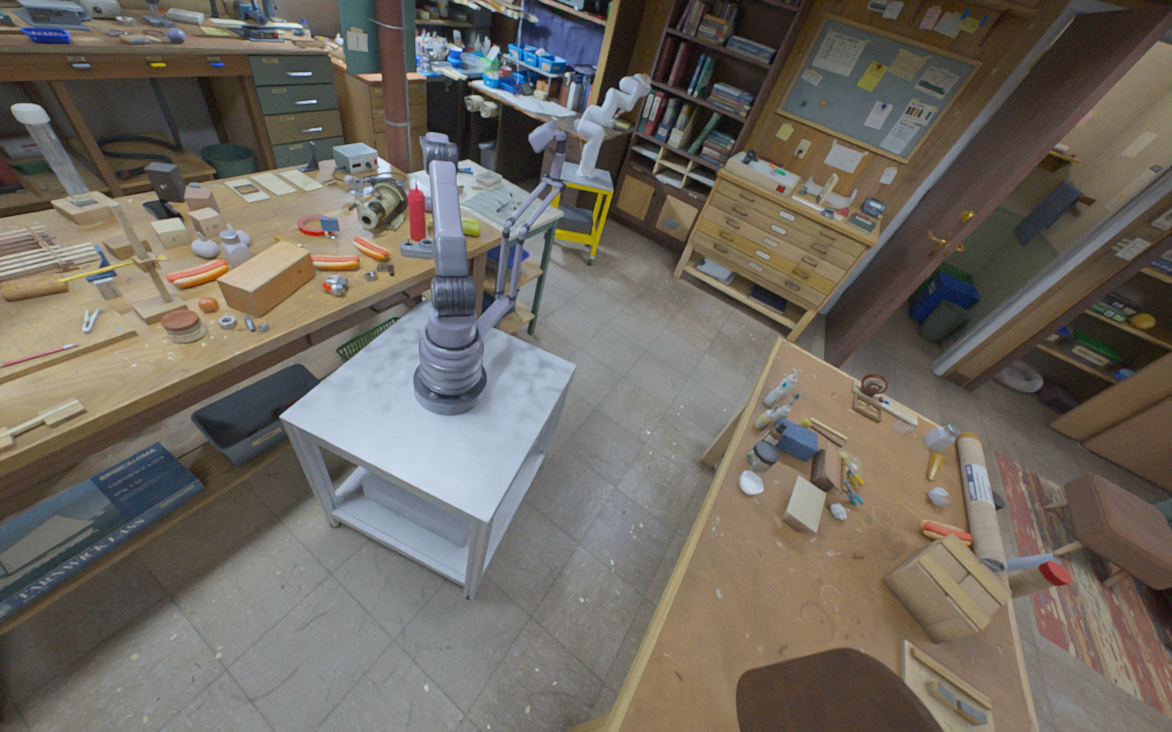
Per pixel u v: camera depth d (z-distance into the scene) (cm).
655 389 232.6
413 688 121.0
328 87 257.9
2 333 84.1
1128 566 194.6
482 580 145.0
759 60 260.6
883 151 269.9
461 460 105.1
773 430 113.9
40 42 164.7
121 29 194.4
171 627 118.1
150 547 129.8
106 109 229.2
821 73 268.6
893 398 280.5
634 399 223.4
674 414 222.5
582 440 196.6
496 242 158.4
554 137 115.2
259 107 235.9
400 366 121.5
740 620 84.0
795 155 298.5
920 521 113.3
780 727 62.3
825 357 291.6
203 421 132.6
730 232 282.3
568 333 249.0
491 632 135.0
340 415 106.0
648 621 148.2
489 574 146.9
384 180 142.6
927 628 90.5
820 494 105.4
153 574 125.4
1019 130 201.4
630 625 146.0
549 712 124.4
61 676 106.8
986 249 365.6
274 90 235.7
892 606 93.8
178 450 131.4
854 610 91.1
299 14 277.4
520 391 125.4
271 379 145.0
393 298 133.1
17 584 96.4
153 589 122.9
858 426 135.4
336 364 168.3
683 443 209.8
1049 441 288.0
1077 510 213.3
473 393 115.2
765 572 92.4
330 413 105.8
